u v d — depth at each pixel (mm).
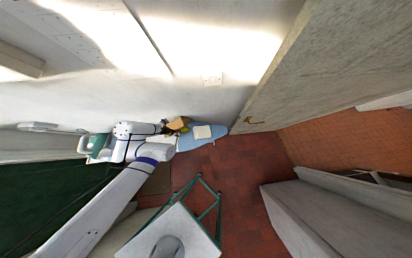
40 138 709
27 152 639
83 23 204
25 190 729
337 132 1675
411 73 349
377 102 1610
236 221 1207
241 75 433
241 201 1290
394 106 1812
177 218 628
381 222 590
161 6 199
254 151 1557
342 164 1464
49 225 790
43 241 745
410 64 308
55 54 255
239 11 224
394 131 1672
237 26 251
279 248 1107
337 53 243
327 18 160
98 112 565
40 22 194
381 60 269
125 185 277
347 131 1681
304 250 641
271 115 728
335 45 220
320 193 958
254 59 359
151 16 211
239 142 1620
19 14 181
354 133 1665
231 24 245
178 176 1420
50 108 468
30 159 680
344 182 849
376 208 700
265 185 1301
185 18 222
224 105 721
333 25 171
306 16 162
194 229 605
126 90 422
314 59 241
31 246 699
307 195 956
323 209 754
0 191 649
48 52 248
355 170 1403
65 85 352
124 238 830
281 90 373
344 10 152
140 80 379
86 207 228
